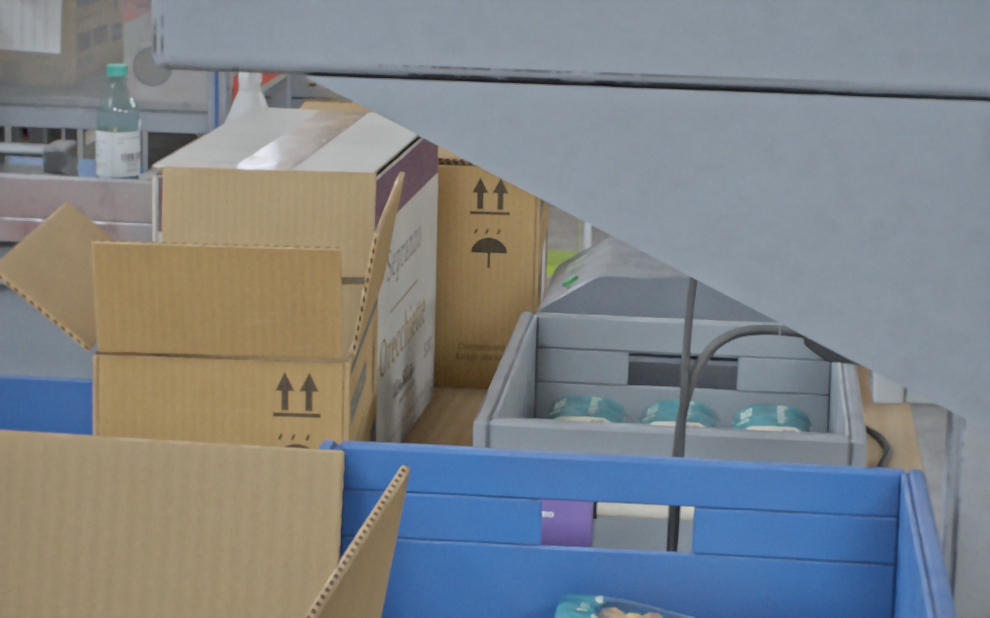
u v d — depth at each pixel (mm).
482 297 2763
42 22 5494
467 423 2641
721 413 2361
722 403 2359
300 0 320
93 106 5537
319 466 1091
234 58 323
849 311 322
